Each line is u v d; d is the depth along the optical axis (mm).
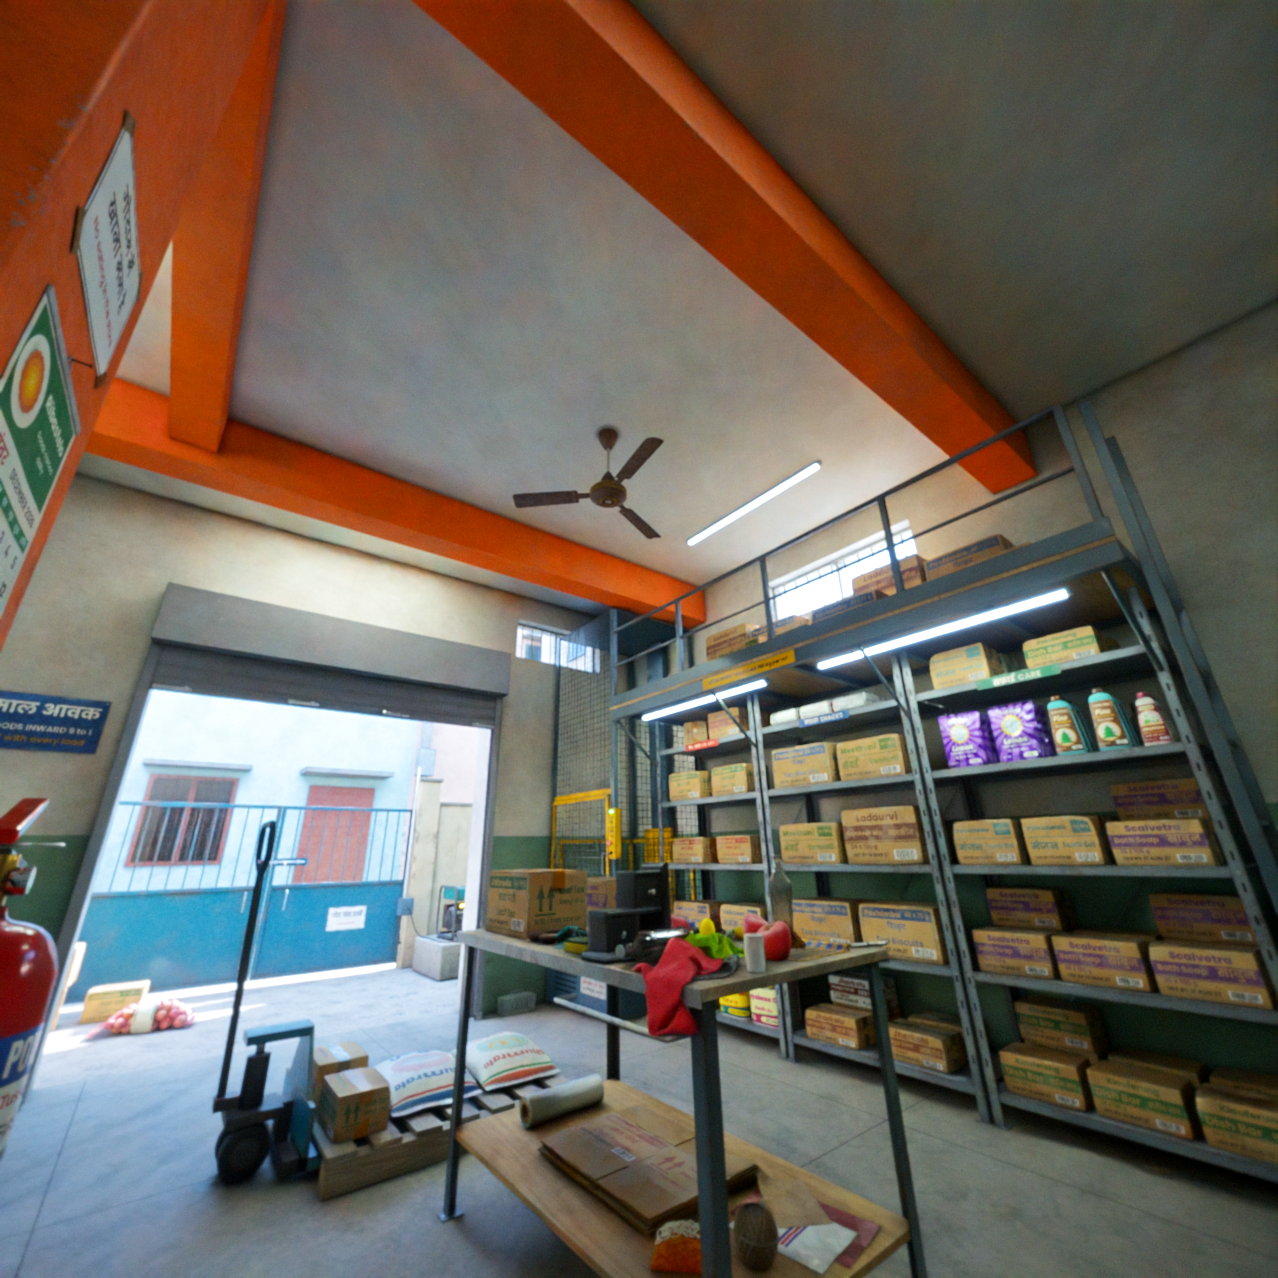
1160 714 2188
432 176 1994
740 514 3970
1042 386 2958
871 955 1502
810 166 1986
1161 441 2727
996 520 3256
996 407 2979
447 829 6356
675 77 1625
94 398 853
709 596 5081
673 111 1560
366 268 2302
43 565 3256
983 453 2943
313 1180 1977
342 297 2419
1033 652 2559
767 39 1672
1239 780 1833
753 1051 3162
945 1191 1847
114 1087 2825
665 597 4801
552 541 4214
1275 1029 2091
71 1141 2286
